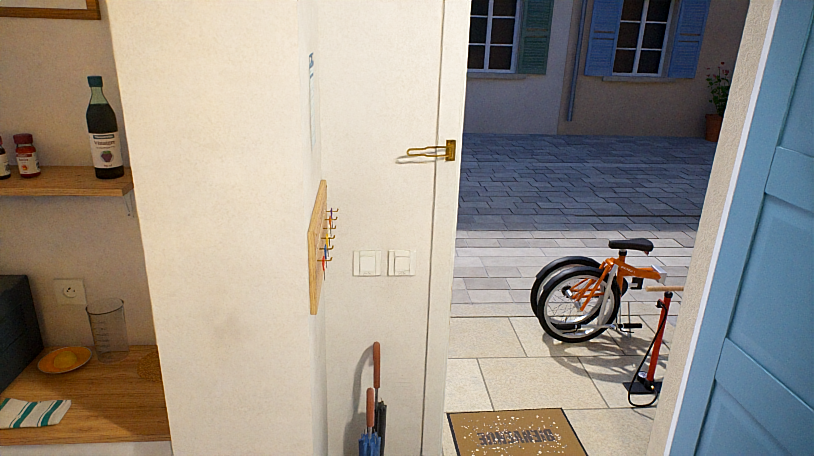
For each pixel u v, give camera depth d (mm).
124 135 1499
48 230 1575
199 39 984
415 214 1642
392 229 1653
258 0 969
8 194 1323
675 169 7650
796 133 1450
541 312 3321
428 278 1720
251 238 1122
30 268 1611
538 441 2605
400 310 1752
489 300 3921
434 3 1441
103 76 1442
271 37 991
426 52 1482
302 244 1135
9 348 1471
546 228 5310
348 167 1577
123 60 986
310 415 1286
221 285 1154
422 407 1891
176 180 1069
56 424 1375
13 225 1563
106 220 1578
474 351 3310
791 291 1470
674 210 5956
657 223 5552
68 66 1428
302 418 1287
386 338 1784
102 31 1405
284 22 984
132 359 1639
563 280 3257
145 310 1686
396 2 1433
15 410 1386
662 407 2245
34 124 1471
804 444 1431
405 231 1659
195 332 1188
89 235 1590
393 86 1507
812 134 1400
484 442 2588
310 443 1314
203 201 1088
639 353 3346
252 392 1252
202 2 963
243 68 1006
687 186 6862
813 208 1397
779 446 1522
